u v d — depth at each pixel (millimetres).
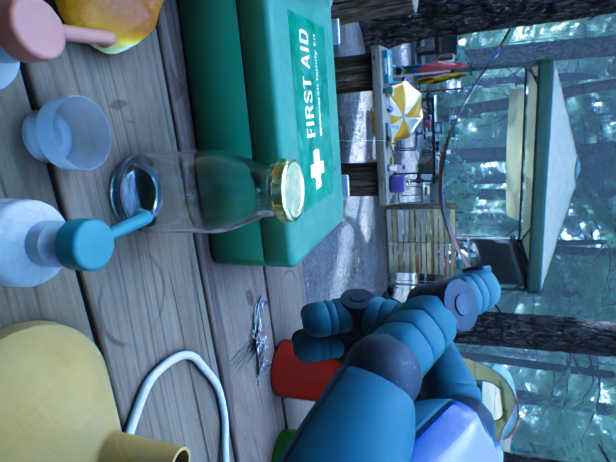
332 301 178
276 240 430
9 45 164
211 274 463
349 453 99
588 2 4231
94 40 196
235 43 393
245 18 384
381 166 3665
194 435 433
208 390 457
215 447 471
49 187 279
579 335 5224
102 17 282
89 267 191
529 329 5406
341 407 108
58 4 273
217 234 450
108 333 327
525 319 5491
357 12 3115
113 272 331
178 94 407
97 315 317
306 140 467
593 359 17483
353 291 181
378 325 168
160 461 218
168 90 398
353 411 106
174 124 407
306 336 182
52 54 173
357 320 173
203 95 416
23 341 247
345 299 176
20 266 195
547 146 5392
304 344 180
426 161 11198
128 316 347
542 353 27536
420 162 11236
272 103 396
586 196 18494
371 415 105
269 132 404
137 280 356
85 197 306
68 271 293
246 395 539
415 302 138
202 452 447
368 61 3517
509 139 7698
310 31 478
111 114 329
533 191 5601
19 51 165
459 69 5453
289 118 422
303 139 458
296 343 182
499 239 7826
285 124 412
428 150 12260
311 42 481
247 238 440
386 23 4794
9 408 221
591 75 24674
